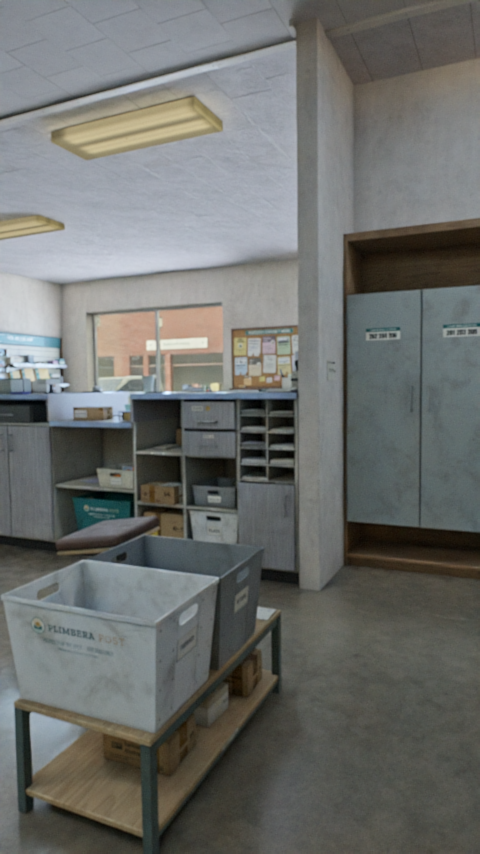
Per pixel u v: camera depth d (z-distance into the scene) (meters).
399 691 2.165
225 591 1.690
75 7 2.909
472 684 2.207
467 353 3.276
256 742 1.867
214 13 2.973
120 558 3.847
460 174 3.497
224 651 1.730
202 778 1.625
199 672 1.596
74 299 10.621
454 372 3.311
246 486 3.345
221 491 3.479
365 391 3.528
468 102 3.451
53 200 5.917
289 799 1.606
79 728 1.955
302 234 3.124
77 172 5.155
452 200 3.525
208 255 8.517
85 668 1.455
